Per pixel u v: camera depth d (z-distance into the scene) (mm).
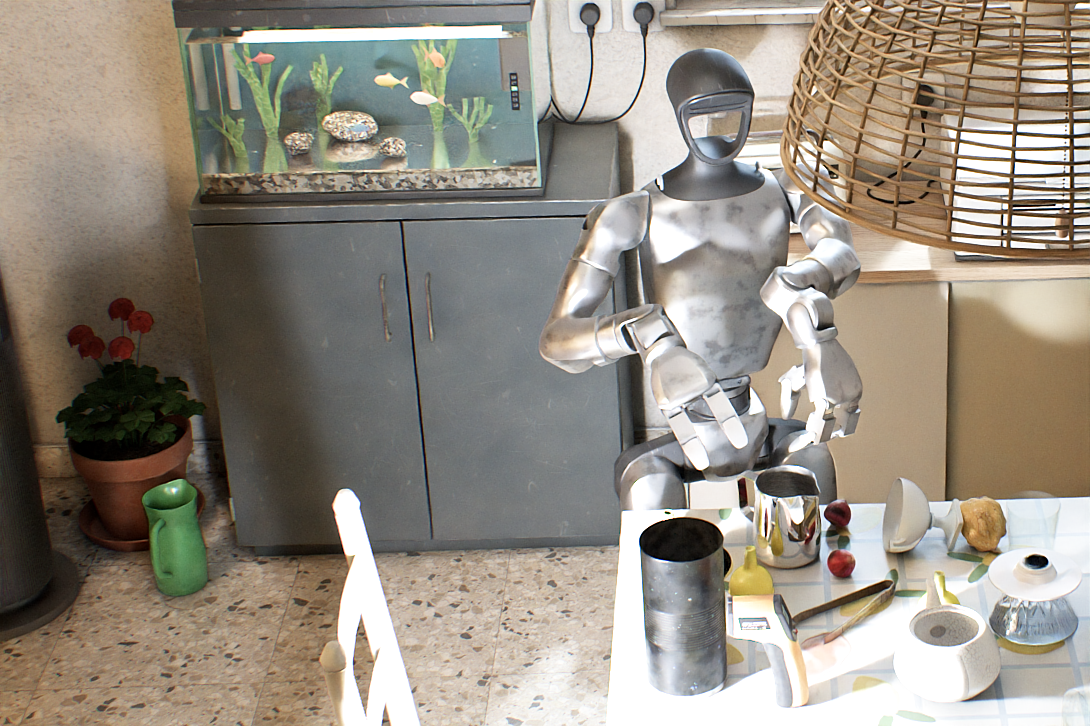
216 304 4211
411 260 4193
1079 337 4338
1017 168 4208
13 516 4224
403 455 4370
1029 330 4325
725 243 3282
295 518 4418
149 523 4337
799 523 3061
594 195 4176
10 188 4501
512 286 4226
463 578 4438
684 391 3060
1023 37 1933
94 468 4437
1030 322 4318
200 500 4647
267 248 4167
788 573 3084
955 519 3119
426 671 4169
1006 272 4234
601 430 4368
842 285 3197
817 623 2980
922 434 4388
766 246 3309
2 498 4192
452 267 4203
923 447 4400
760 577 3020
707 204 3272
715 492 4420
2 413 4145
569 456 4390
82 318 4632
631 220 3255
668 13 4390
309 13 4000
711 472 3458
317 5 3994
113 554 4515
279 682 4140
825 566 3099
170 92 4432
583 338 3192
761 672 2885
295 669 4175
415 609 4345
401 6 4009
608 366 4309
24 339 4645
